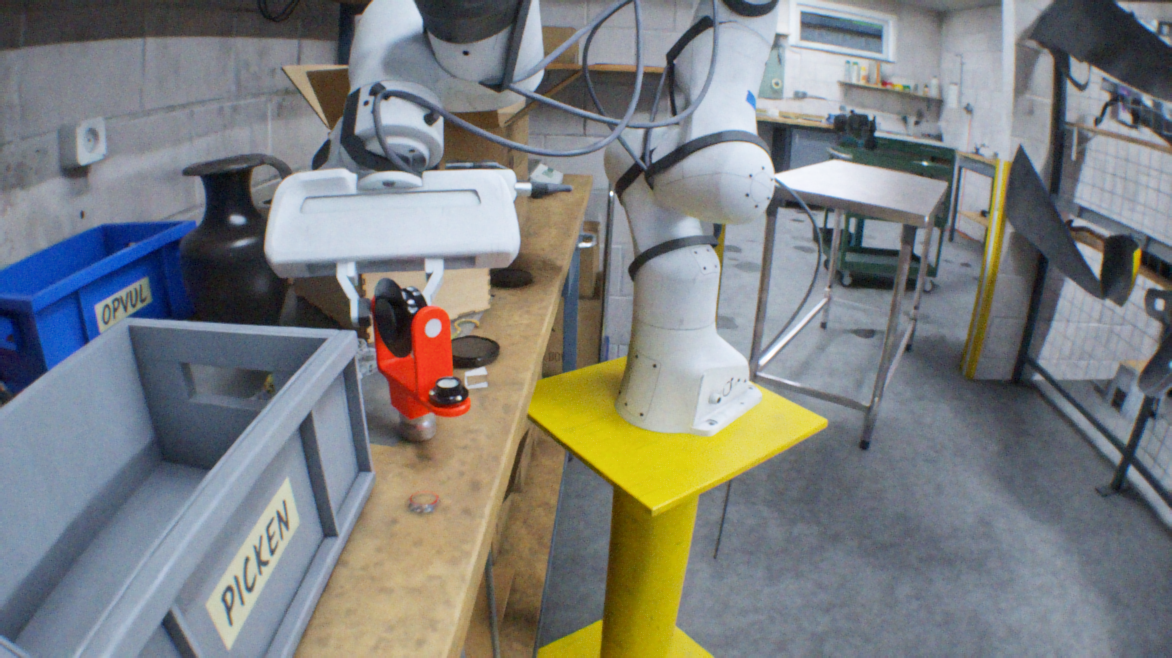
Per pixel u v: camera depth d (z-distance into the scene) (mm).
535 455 1747
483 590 1232
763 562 1574
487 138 512
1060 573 1328
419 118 487
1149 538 1336
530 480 1634
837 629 1312
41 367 435
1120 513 1508
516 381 587
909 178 2587
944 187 2437
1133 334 2432
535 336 687
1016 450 1998
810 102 6489
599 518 1770
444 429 502
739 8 700
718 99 712
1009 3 2012
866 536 1642
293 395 296
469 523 394
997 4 4586
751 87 732
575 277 1828
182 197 1052
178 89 980
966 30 5391
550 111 2352
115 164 833
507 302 784
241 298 580
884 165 3544
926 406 2374
